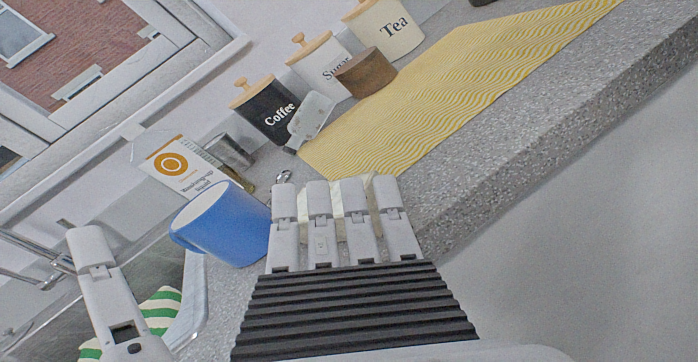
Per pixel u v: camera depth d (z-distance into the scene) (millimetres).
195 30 884
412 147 415
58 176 736
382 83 639
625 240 456
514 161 307
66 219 790
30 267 783
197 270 489
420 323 126
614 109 321
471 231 319
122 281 166
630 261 475
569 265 440
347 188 231
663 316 547
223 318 369
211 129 811
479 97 414
